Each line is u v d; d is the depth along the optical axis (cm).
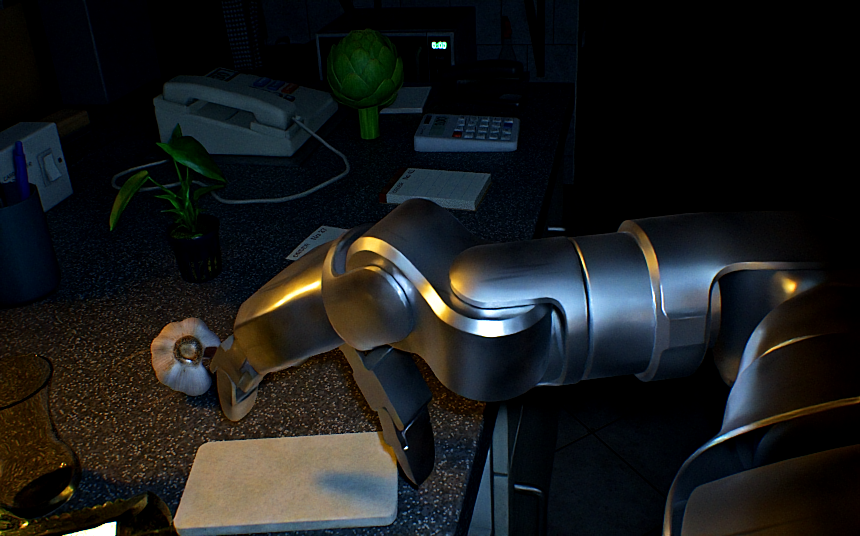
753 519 18.4
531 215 89.7
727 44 487.2
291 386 65.5
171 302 78.6
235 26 247.4
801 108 375.2
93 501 55.6
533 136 111.2
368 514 50.9
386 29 243.3
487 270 33.3
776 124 365.9
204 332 64.8
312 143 114.1
